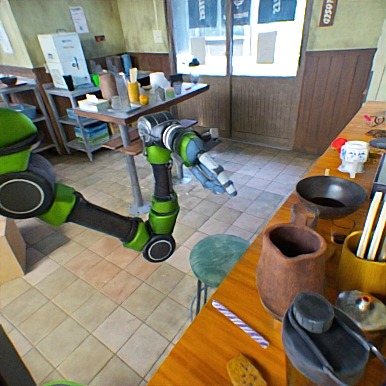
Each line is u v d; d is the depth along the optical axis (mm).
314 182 925
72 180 3204
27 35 3210
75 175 3298
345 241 607
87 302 1806
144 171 3253
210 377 523
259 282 585
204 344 570
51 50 3179
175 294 1793
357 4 2515
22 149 581
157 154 706
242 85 3469
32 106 3592
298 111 3148
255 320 604
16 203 614
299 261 500
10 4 3041
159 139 650
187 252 2091
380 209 881
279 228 586
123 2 3882
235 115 3702
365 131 1373
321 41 2761
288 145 3453
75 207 698
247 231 2235
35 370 1504
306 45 2846
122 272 1983
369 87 1848
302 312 380
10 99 3993
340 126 2980
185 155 604
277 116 3384
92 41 3786
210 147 3668
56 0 3359
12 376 874
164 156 712
